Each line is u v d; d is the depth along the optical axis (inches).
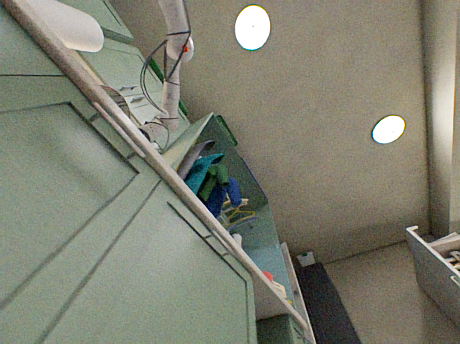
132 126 18.63
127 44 50.31
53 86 13.86
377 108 76.10
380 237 117.18
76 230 11.20
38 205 10.13
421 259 78.81
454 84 61.23
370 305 102.52
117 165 16.25
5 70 11.44
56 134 12.74
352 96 73.86
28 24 13.78
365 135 82.23
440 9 54.97
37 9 16.04
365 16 60.92
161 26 63.25
